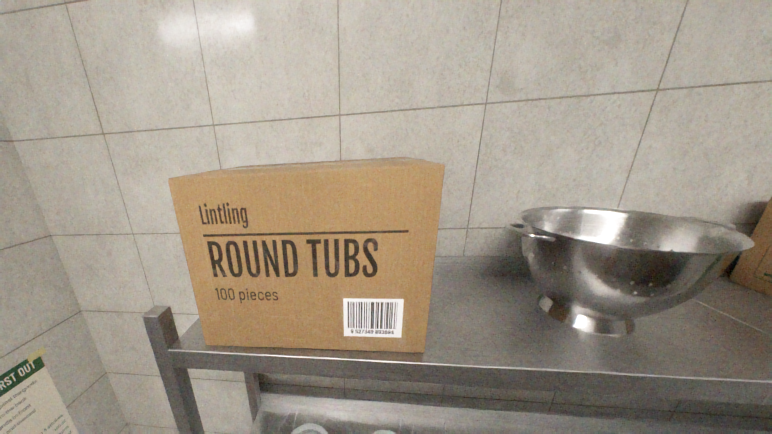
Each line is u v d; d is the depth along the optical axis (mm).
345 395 784
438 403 748
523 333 396
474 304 473
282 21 492
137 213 670
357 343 376
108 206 674
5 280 636
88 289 777
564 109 480
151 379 873
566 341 376
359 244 326
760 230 457
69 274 767
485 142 515
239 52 518
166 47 533
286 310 371
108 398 899
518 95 482
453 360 355
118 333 822
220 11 500
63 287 760
